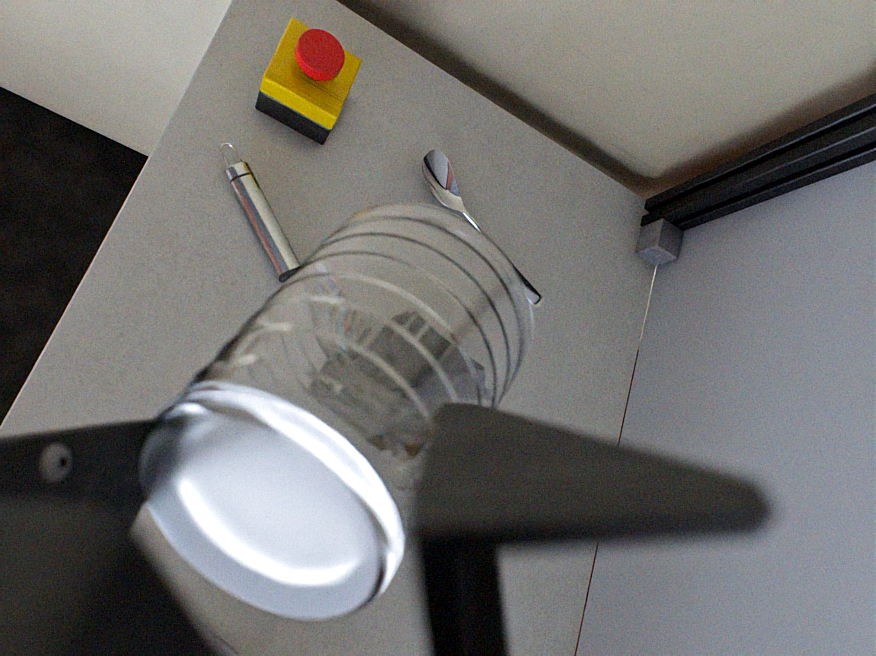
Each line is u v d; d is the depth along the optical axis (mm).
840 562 407
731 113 605
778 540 450
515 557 568
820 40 504
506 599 557
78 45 852
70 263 1073
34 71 964
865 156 506
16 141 1066
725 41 530
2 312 1019
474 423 70
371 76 578
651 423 614
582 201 675
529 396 603
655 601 524
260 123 522
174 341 464
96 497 106
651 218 693
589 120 675
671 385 610
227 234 494
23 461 89
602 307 664
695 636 478
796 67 534
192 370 467
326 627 482
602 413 641
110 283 451
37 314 1040
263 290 500
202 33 740
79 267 1078
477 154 620
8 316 1021
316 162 539
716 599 474
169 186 480
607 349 658
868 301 463
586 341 647
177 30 750
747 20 505
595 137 699
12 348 1017
